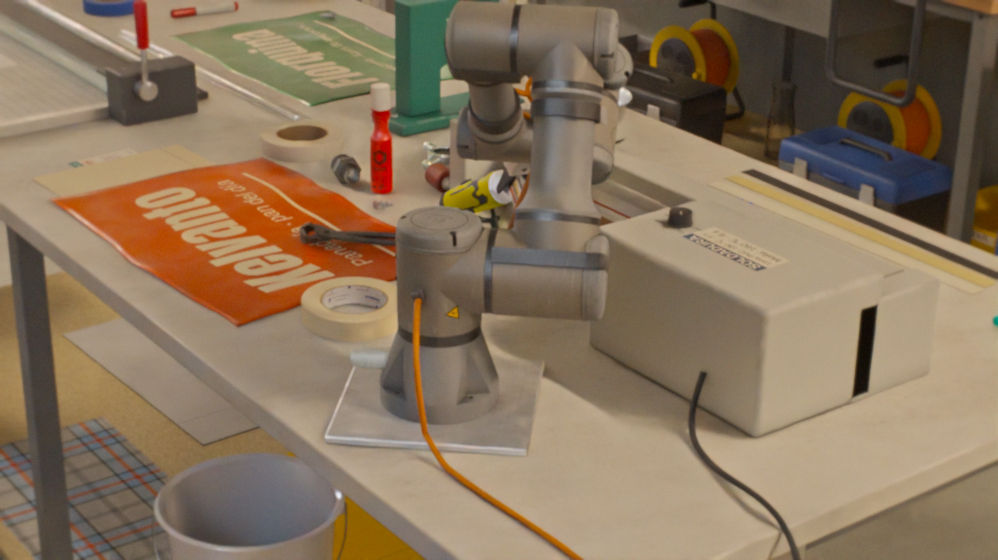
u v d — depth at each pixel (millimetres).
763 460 1790
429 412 1827
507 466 1771
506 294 1783
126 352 3623
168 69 2736
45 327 2575
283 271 2216
